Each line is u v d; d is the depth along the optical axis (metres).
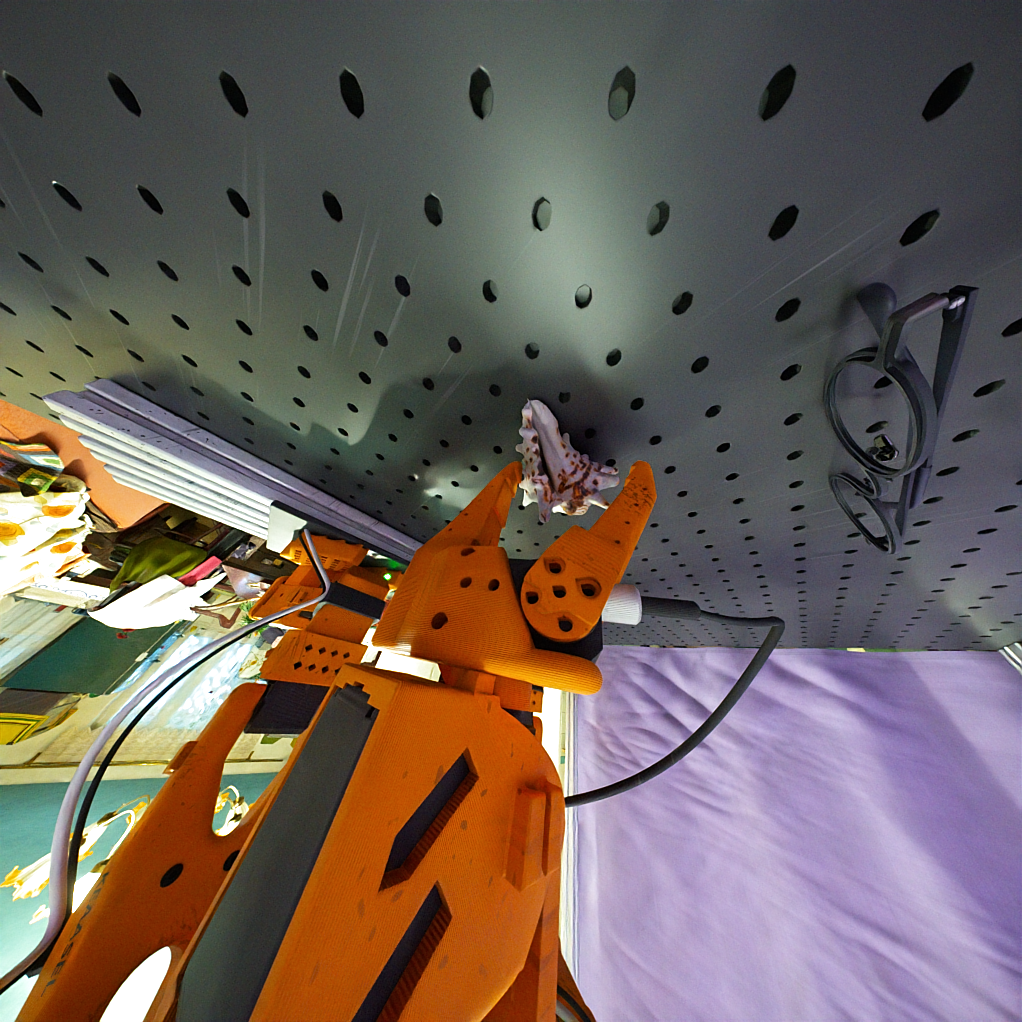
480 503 0.101
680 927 0.304
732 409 0.107
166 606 1.661
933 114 0.054
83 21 0.059
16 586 1.095
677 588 0.259
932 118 0.053
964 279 0.069
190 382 0.141
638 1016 0.289
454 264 0.083
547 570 0.059
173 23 0.057
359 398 0.132
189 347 0.123
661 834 0.353
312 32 0.056
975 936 0.205
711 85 0.053
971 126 0.053
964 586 0.181
